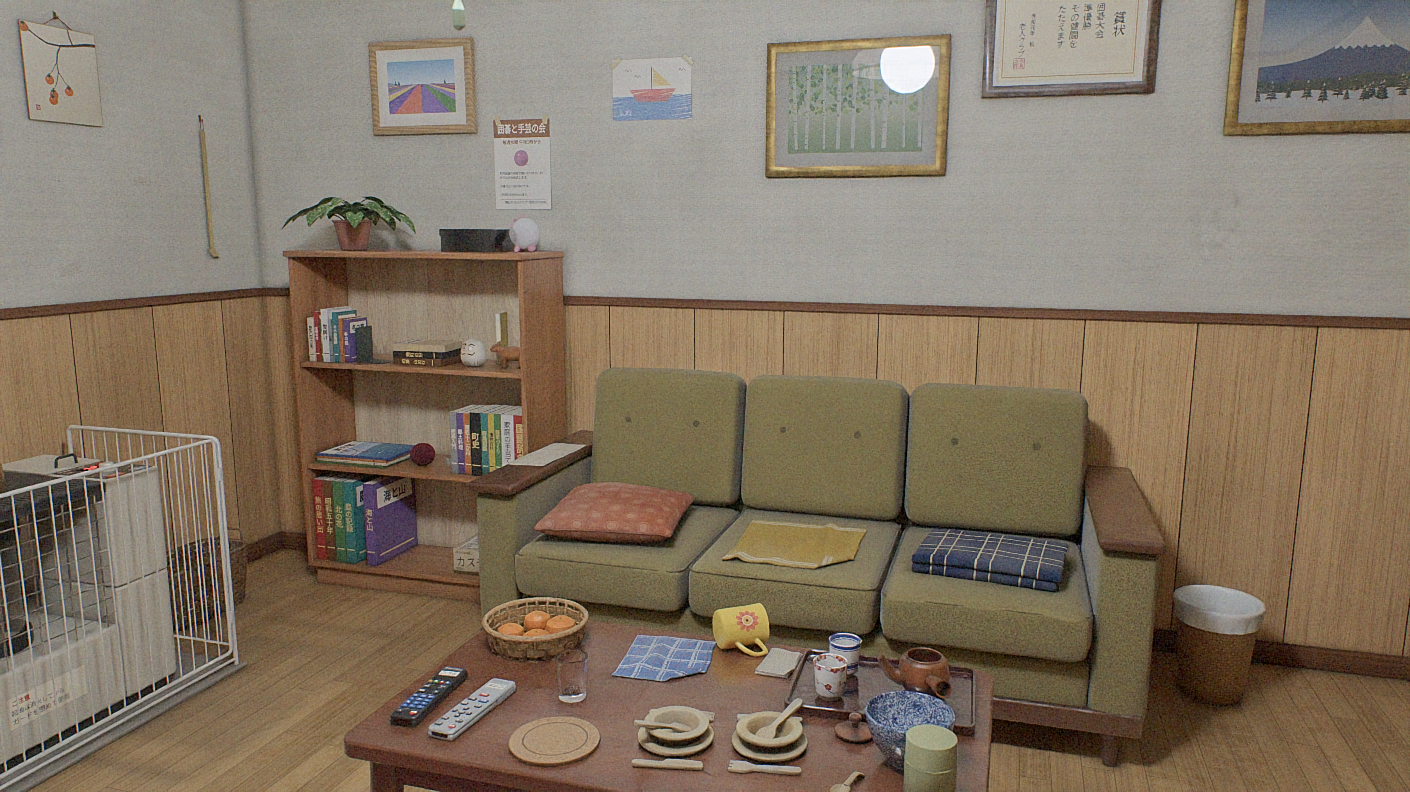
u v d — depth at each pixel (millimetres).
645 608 2711
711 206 3359
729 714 1835
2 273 2935
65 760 2470
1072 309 3067
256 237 3908
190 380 3631
